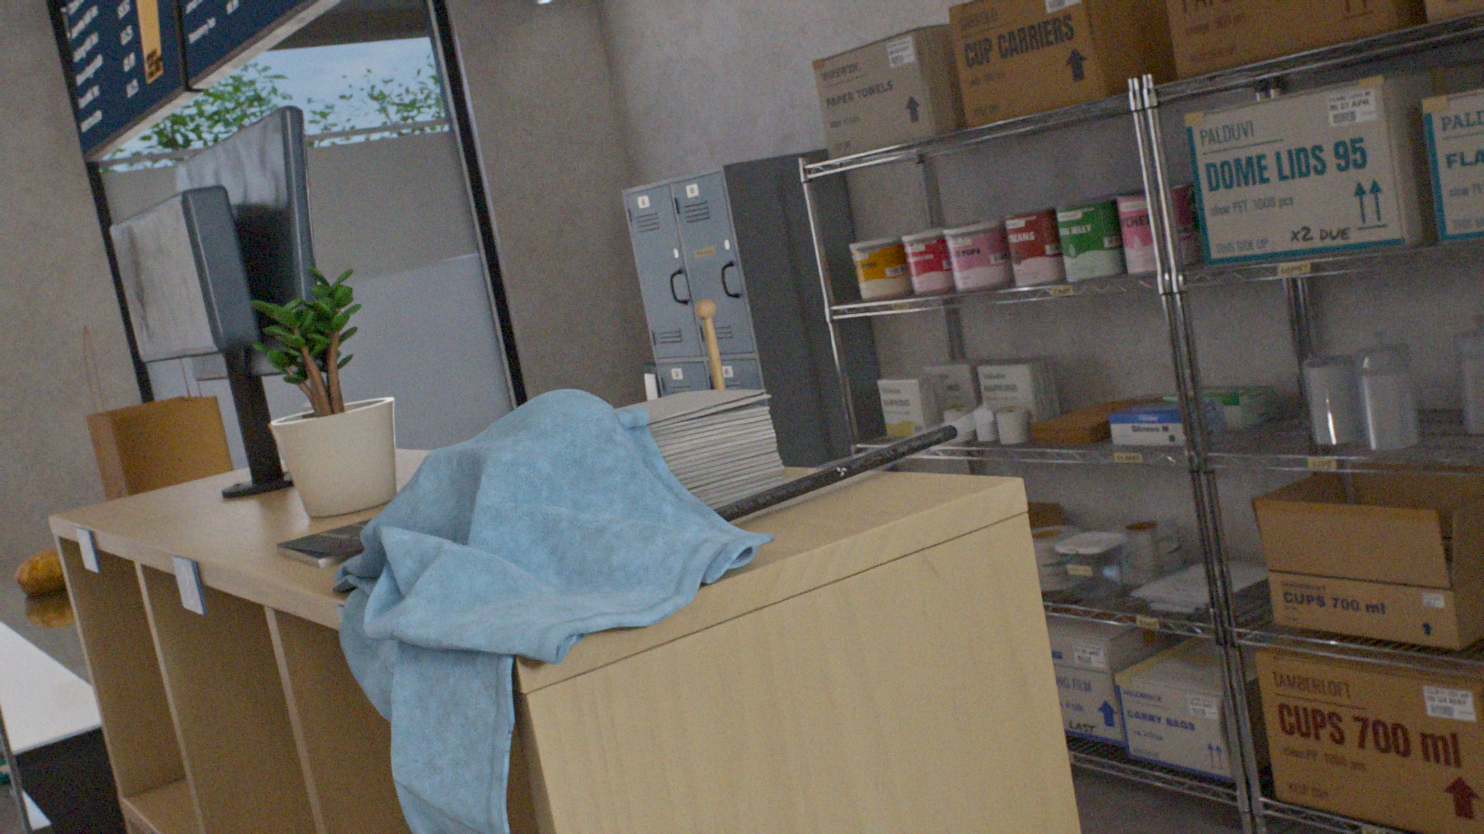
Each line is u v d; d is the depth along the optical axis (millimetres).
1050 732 760
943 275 3984
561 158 5667
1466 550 2946
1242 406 3485
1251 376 3704
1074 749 4279
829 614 681
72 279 4699
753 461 800
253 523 1101
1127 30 3396
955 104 3831
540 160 5617
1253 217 3099
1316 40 2872
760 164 4595
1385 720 3082
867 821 693
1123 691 3702
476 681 616
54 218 4670
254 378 1295
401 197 5396
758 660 658
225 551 992
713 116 5294
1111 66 3362
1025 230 3637
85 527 1276
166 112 3145
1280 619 3292
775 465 807
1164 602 3570
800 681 671
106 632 1428
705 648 643
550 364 5638
